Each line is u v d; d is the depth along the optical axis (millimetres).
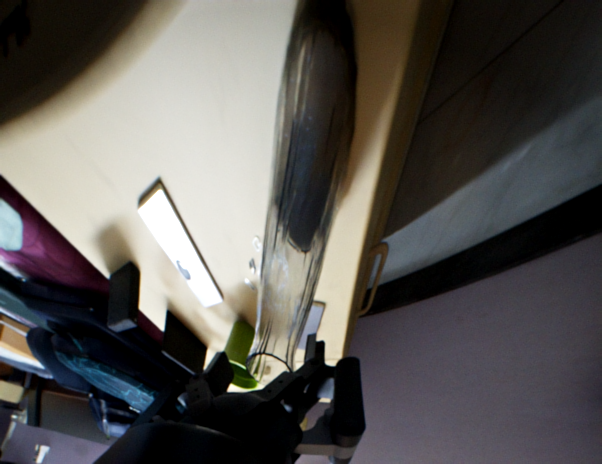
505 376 563
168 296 370
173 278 333
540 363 549
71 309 531
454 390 592
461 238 617
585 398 520
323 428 73
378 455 643
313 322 319
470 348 596
